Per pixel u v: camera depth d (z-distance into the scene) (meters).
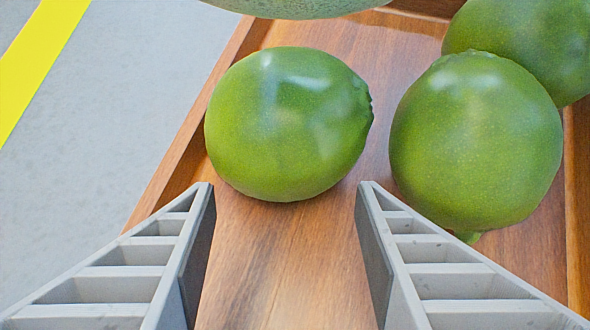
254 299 0.161
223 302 0.161
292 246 0.172
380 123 0.204
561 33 0.151
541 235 0.173
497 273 0.081
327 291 0.162
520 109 0.128
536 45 0.154
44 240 0.216
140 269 0.082
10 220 0.222
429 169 0.138
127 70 0.278
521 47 0.157
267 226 0.177
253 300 0.161
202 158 0.193
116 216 0.222
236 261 0.169
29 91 0.269
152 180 0.165
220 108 0.149
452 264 0.083
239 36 0.208
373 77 0.220
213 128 0.151
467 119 0.130
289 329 0.155
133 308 0.072
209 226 0.111
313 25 0.242
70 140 0.249
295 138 0.137
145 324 0.069
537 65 0.157
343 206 0.181
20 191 0.231
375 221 0.099
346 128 0.142
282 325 0.156
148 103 0.262
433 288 0.084
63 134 0.251
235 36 0.208
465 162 0.130
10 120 0.257
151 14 0.307
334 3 0.077
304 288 0.163
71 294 0.081
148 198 0.161
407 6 0.242
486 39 0.164
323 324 0.156
